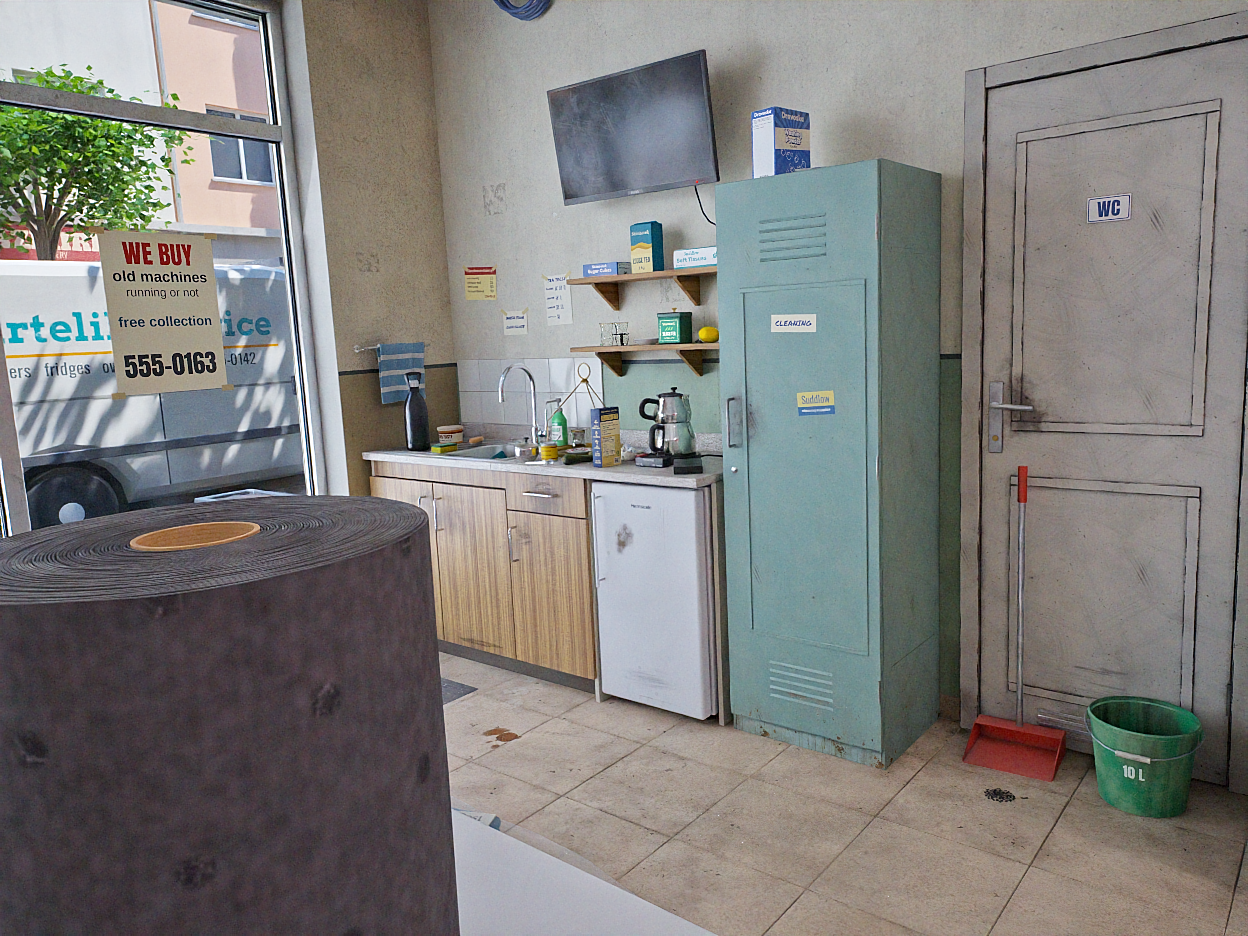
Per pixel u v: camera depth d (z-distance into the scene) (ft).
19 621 1.656
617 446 10.976
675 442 10.772
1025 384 9.284
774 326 9.279
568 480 10.982
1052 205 8.908
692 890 7.490
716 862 7.857
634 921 2.748
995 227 9.252
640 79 11.003
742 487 9.787
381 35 13.299
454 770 9.738
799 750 9.807
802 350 9.126
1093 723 8.539
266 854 1.800
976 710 10.035
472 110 13.640
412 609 2.071
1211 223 8.143
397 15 13.494
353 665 1.896
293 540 2.062
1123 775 8.308
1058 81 8.733
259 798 1.783
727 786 9.119
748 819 8.504
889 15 9.712
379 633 1.954
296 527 2.212
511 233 13.507
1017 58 9.018
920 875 7.562
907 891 7.362
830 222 8.758
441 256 14.347
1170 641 8.818
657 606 10.489
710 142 10.688
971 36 9.247
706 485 10.185
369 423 13.479
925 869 7.640
